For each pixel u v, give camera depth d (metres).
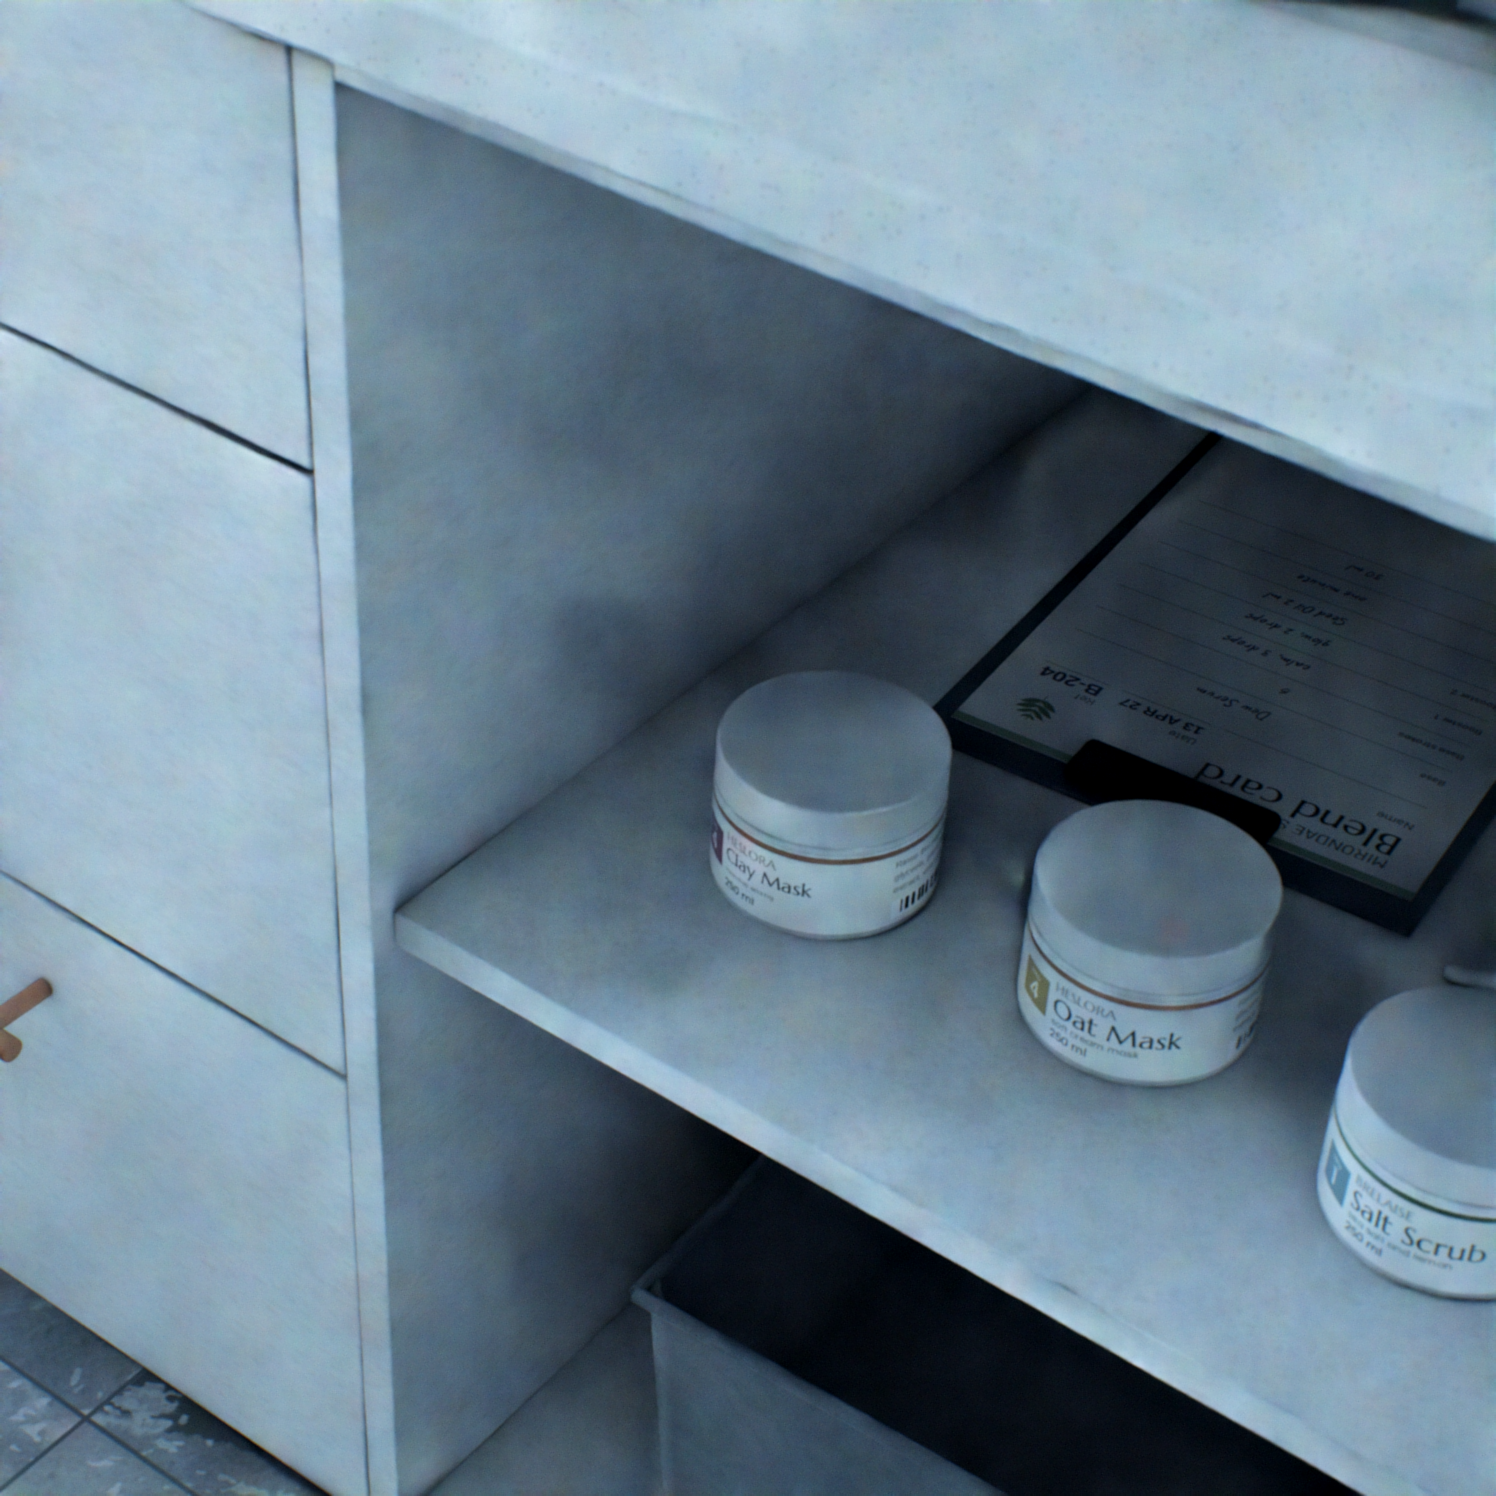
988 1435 1.433
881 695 1.172
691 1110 1.101
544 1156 1.351
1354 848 1.208
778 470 1.265
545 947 1.144
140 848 1.226
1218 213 0.781
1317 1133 1.084
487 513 1.097
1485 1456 0.970
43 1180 1.434
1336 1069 1.111
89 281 1.056
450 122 0.904
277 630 1.091
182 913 1.231
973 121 0.817
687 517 1.219
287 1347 1.365
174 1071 1.302
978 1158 1.066
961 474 1.414
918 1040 1.113
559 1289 1.422
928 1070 1.101
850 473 1.320
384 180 0.968
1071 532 1.388
